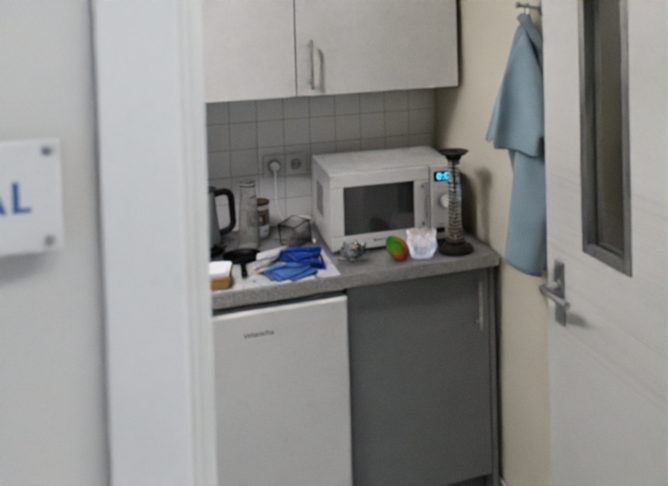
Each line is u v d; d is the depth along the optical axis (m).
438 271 2.453
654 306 1.584
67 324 0.603
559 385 1.945
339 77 2.652
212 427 0.650
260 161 2.868
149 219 0.610
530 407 2.396
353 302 2.402
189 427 0.624
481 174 2.694
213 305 2.221
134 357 0.608
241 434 2.255
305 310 2.311
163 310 0.615
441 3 2.772
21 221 0.577
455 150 2.564
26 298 0.593
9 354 0.590
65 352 0.603
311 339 2.319
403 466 2.468
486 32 2.615
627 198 1.651
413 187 2.617
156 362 0.614
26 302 0.593
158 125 0.611
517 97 2.188
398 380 2.457
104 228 0.599
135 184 0.606
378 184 2.582
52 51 0.596
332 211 2.528
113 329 0.603
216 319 2.226
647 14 1.573
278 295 2.283
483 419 2.560
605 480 1.769
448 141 2.983
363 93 2.996
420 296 2.477
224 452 2.239
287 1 2.587
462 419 2.534
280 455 2.294
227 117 2.825
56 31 0.597
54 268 0.599
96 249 0.609
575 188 1.845
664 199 1.543
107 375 0.603
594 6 1.796
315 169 2.787
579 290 1.844
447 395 2.515
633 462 1.668
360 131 2.995
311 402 2.323
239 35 2.536
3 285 0.588
